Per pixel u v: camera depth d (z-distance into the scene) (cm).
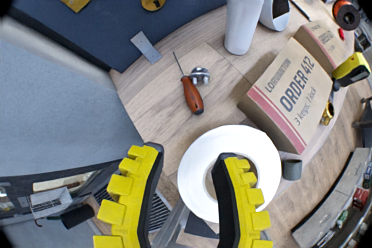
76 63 16.3
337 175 48.8
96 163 52.5
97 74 22.6
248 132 15.2
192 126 22.3
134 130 52.9
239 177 6.0
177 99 23.4
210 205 15.3
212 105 21.9
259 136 14.8
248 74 20.9
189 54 23.9
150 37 22.9
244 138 15.2
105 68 27.0
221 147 15.8
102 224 99.9
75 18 8.8
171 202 85.4
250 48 21.1
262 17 17.3
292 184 65.5
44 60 8.2
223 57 22.2
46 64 9.0
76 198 81.2
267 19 16.6
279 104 13.0
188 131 22.4
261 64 20.4
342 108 53.5
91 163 48.3
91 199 105.5
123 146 59.6
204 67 22.9
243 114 20.5
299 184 63.5
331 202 35.9
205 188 15.7
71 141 26.9
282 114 12.8
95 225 102.5
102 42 16.5
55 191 39.5
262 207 13.4
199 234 54.8
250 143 15.0
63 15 6.7
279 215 64.0
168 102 23.7
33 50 5.6
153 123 24.0
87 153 39.0
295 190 63.8
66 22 8.1
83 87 18.7
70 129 23.6
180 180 16.5
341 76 11.1
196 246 75.8
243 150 15.1
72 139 26.8
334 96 14.8
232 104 21.1
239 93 21.0
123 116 38.0
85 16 9.8
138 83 25.8
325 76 10.8
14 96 5.6
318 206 49.5
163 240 23.9
